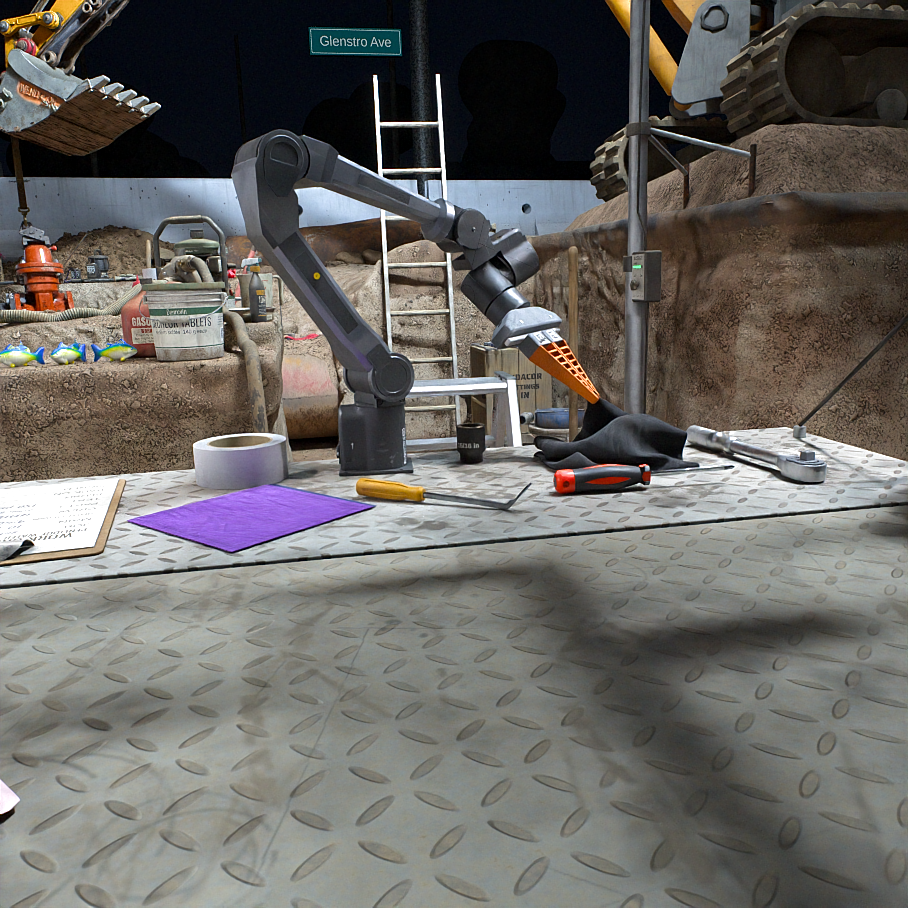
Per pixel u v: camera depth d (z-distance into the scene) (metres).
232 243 7.578
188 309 2.651
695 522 0.829
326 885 0.344
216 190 8.404
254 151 0.922
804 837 0.363
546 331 1.124
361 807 0.394
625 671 0.520
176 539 0.822
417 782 0.412
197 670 0.540
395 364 1.043
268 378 2.689
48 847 0.373
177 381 2.633
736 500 0.895
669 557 0.724
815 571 0.679
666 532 0.793
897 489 0.918
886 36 3.407
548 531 0.808
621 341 4.071
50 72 4.978
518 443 2.690
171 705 0.496
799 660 0.527
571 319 3.350
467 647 0.561
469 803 0.394
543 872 0.347
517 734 0.452
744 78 3.370
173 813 0.394
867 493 0.906
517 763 0.425
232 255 7.525
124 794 0.410
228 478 1.011
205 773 0.425
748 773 0.410
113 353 2.755
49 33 4.946
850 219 2.868
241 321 3.002
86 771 0.431
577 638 0.567
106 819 0.391
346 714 0.479
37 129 4.876
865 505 0.864
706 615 0.600
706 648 0.547
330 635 0.587
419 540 0.794
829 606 0.609
